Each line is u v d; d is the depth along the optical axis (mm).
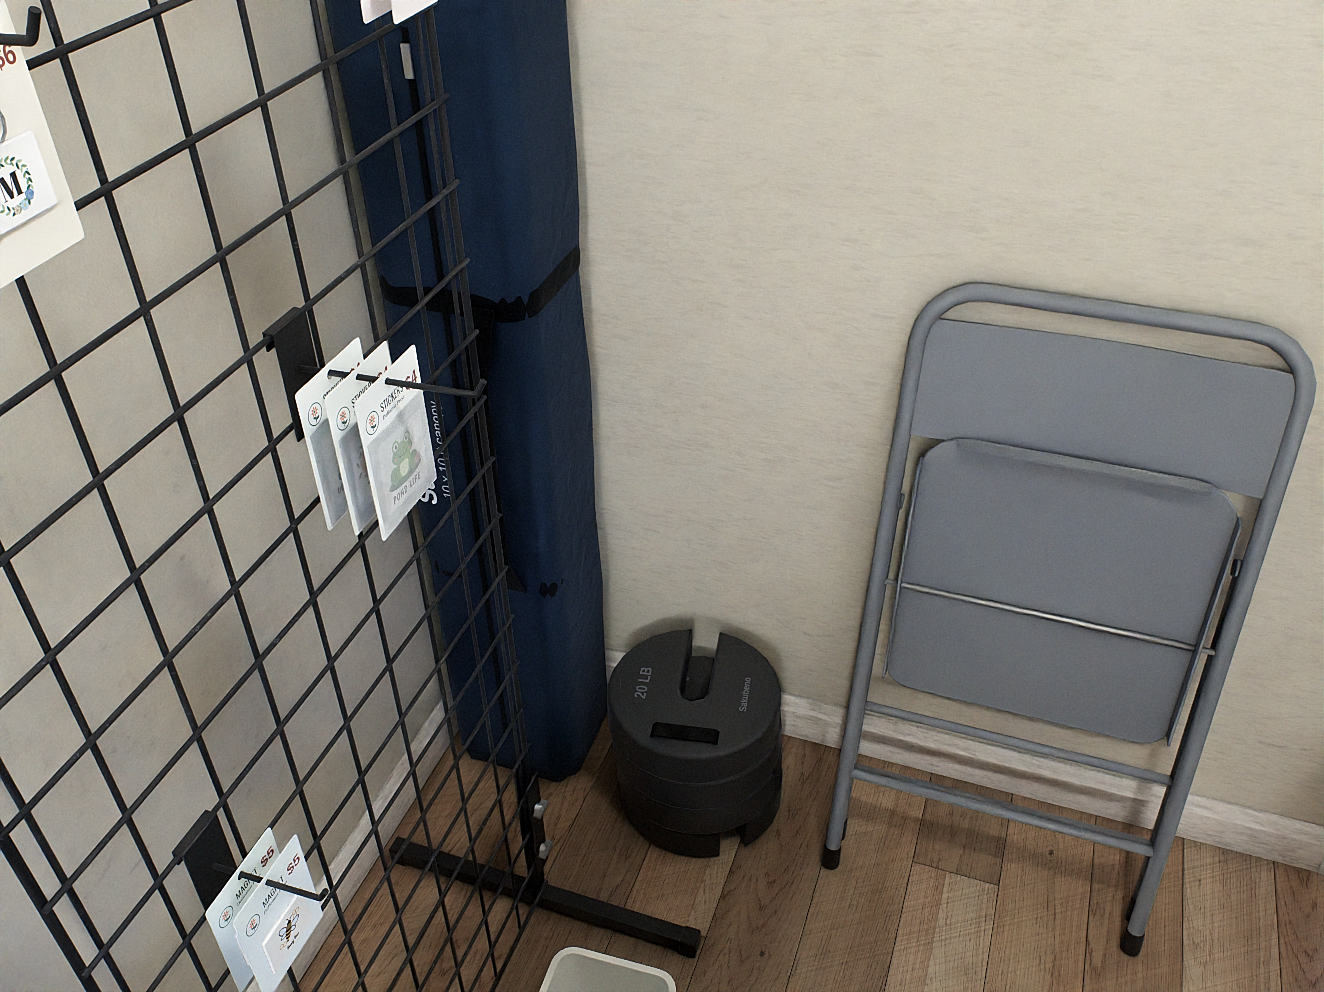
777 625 1834
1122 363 1372
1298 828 1711
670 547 1812
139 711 1213
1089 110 1231
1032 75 1229
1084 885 1729
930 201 1347
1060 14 1186
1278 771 1671
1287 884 1726
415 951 1657
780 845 1789
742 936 1670
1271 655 1559
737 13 1294
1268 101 1170
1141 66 1189
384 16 1175
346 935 1134
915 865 1759
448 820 1832
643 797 1724
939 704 1818
